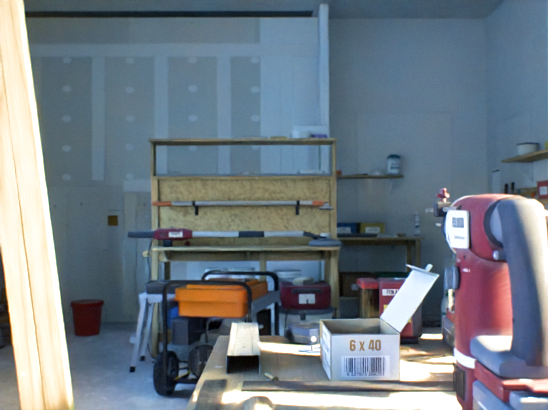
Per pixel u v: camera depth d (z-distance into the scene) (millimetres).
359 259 6444
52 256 1313
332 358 900
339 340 901
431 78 6473
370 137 6460
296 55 6398
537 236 594
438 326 5995
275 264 6373
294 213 4778
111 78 6377
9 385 3994
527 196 5434
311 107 6394
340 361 901
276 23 6400
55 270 1320
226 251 4769
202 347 3614
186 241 4683
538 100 5201
